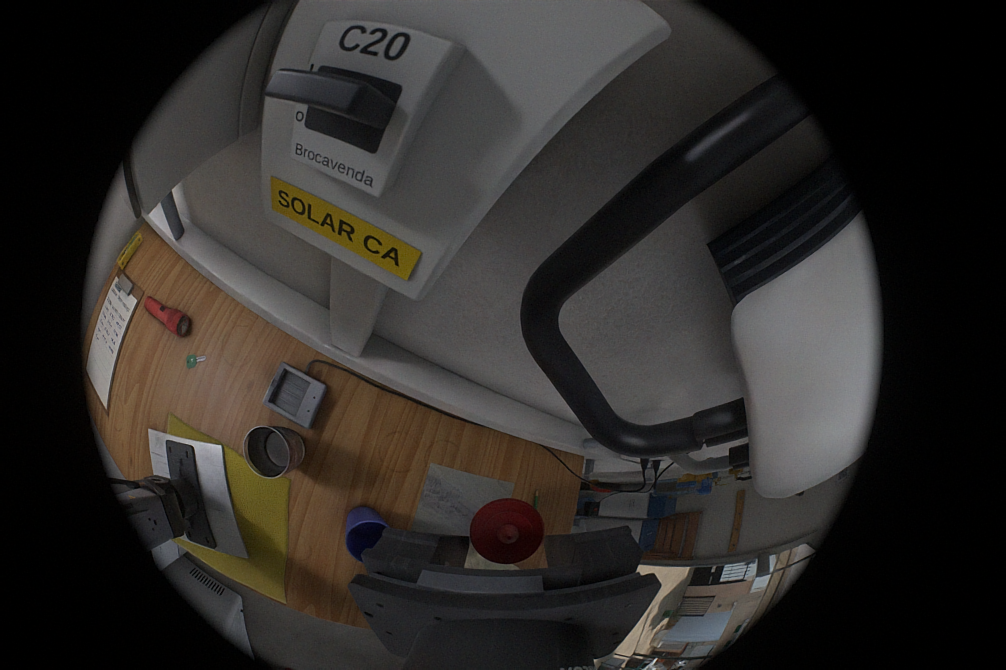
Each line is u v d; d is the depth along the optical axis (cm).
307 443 31.3
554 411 38.4
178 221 13.4
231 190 13.0
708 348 17.1
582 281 10.6
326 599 18.5
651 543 99.2
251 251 20.9
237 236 18.9
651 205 7.1
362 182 5.2
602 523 125.8
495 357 27.6
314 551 23.2
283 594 14.3
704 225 9.3
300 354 35.9
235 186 12.6
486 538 12.2
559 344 13.0
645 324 17.4
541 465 52.5
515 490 46.8
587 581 5.5
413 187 5.9
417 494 37.2
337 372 38.6
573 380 13.0
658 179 6.5
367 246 8.1
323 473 30.7
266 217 7.4
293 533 22.9
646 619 126.2
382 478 35.5
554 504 49.9
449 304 21.6
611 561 5.5
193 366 22.3
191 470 14.9
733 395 22.1
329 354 28.4
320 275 22.2
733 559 49.3
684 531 104.7
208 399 23.0
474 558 34.7
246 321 31.5
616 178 9.6
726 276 7.6
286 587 15.8
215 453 20.0
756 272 5.8
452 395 32.4
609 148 8.4
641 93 5.4
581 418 13.7
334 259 13.6
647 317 16.7
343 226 7.4
